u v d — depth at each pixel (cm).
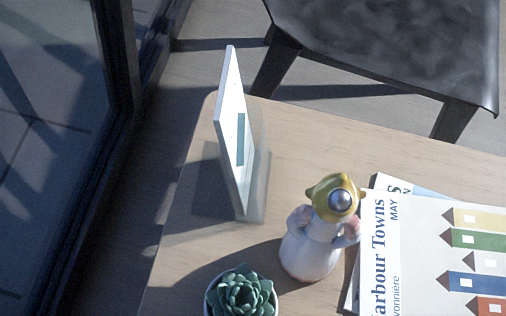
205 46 140.3
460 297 67.0
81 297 104.5
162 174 120.2
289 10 84.3
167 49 133.0
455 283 67.9
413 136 80.5
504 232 72.4
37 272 106.0
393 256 69.1
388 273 67.8
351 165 76.8
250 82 135.7
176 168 121.3
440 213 73.0
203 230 69.6
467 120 85.0
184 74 134.9
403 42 85.8
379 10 89.6
